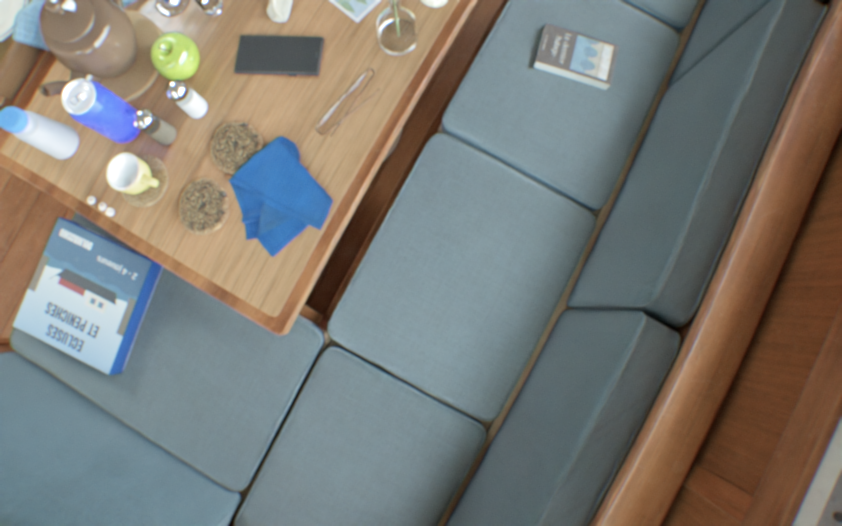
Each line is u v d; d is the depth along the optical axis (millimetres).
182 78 717
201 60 749
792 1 674
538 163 1021
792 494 385
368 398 978
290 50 740
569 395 728
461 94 1034
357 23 753
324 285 1458
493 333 986
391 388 983
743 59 706
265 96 743
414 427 972
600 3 1053
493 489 810
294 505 955
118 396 977
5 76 715
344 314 995
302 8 756
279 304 716
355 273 1006
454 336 984
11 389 876
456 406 983
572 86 1025
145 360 977
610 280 829
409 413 977
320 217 723
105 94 635
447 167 1017
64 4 617
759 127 657
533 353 1046
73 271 937
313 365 1044
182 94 662
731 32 830
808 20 671
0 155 737
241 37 742
